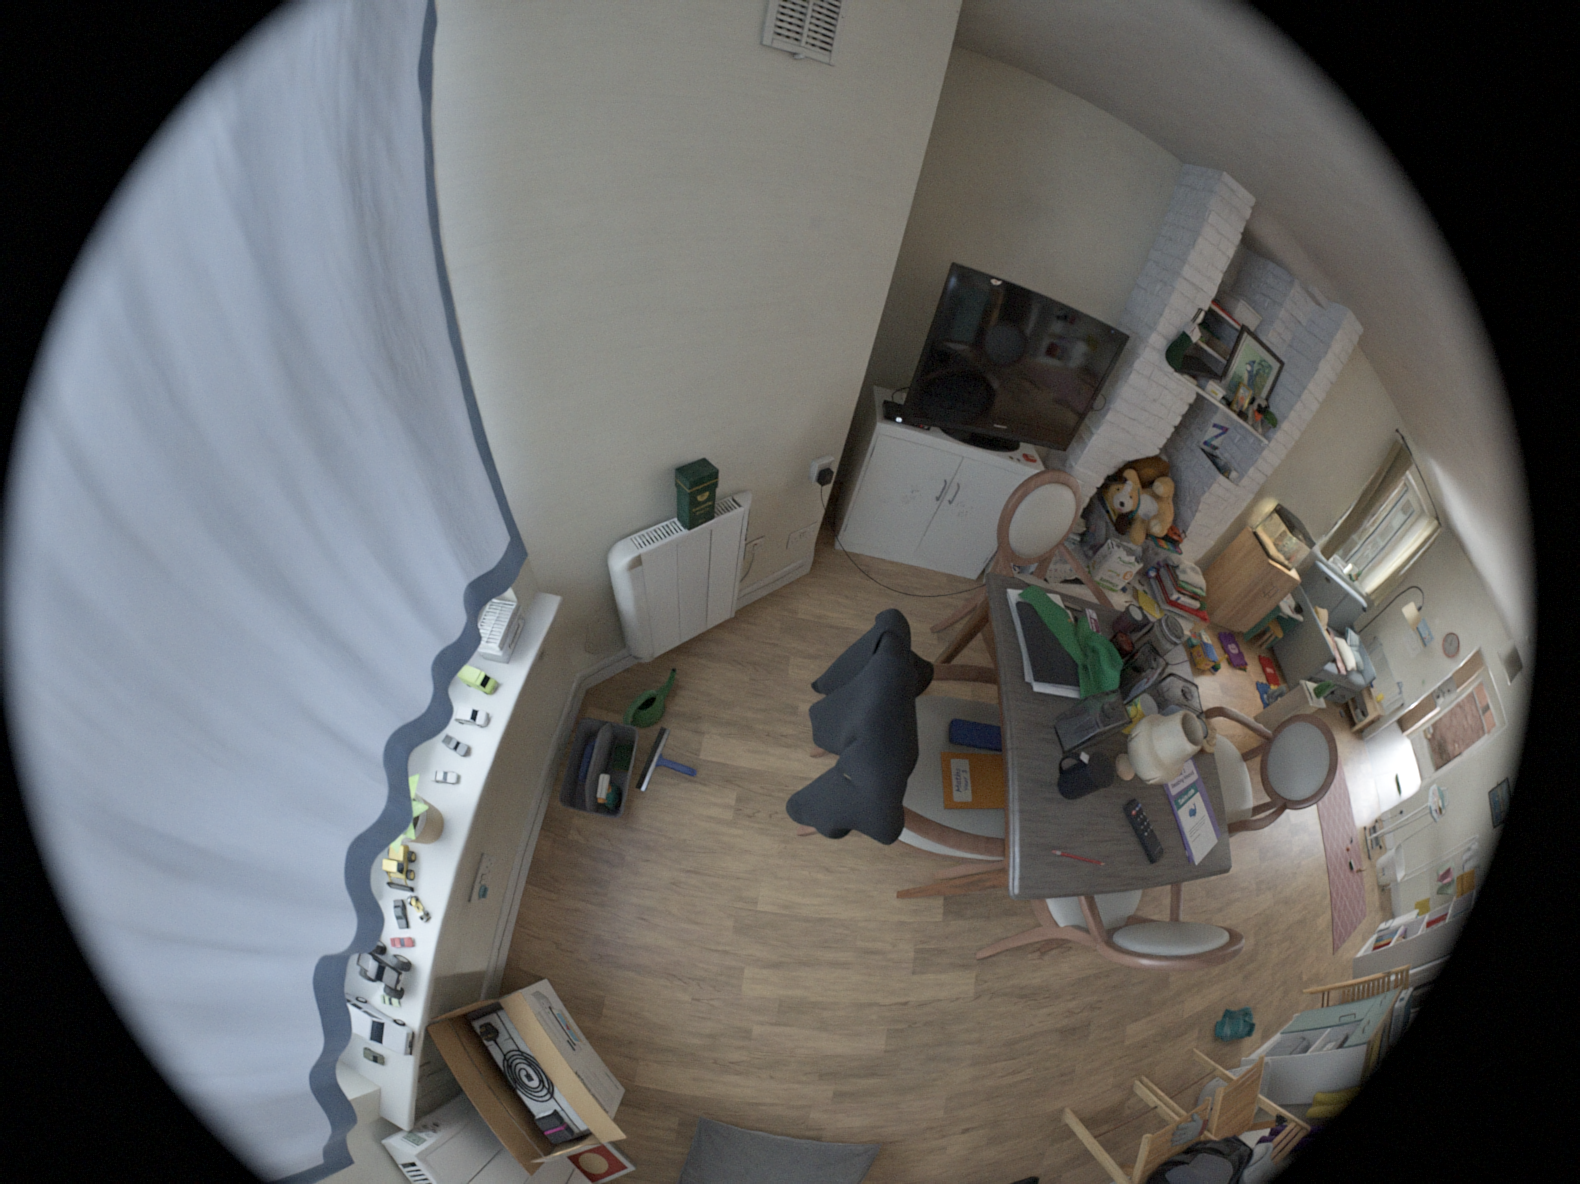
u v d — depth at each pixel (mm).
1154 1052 813
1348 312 629
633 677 1724
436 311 416
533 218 518
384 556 474
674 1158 670
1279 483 1780
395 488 450
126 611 105
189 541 184
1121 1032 921
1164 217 1032
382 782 479
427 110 216
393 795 500
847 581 2169
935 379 1470
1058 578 2132
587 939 1125
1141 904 1286
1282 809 926
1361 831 1314
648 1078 860
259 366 211
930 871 1397
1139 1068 781
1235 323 1205
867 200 839
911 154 766
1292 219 488
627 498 1154
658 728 1615
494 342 646
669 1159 664
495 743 893
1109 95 617
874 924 1270
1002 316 1256
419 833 652
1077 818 827
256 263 150
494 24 197
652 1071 879
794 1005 1079
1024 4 328
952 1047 981
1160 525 1808
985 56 754
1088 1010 1016
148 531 133
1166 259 1101
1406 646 1513
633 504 1184
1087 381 1462
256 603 282
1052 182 1129
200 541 197
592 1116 542
